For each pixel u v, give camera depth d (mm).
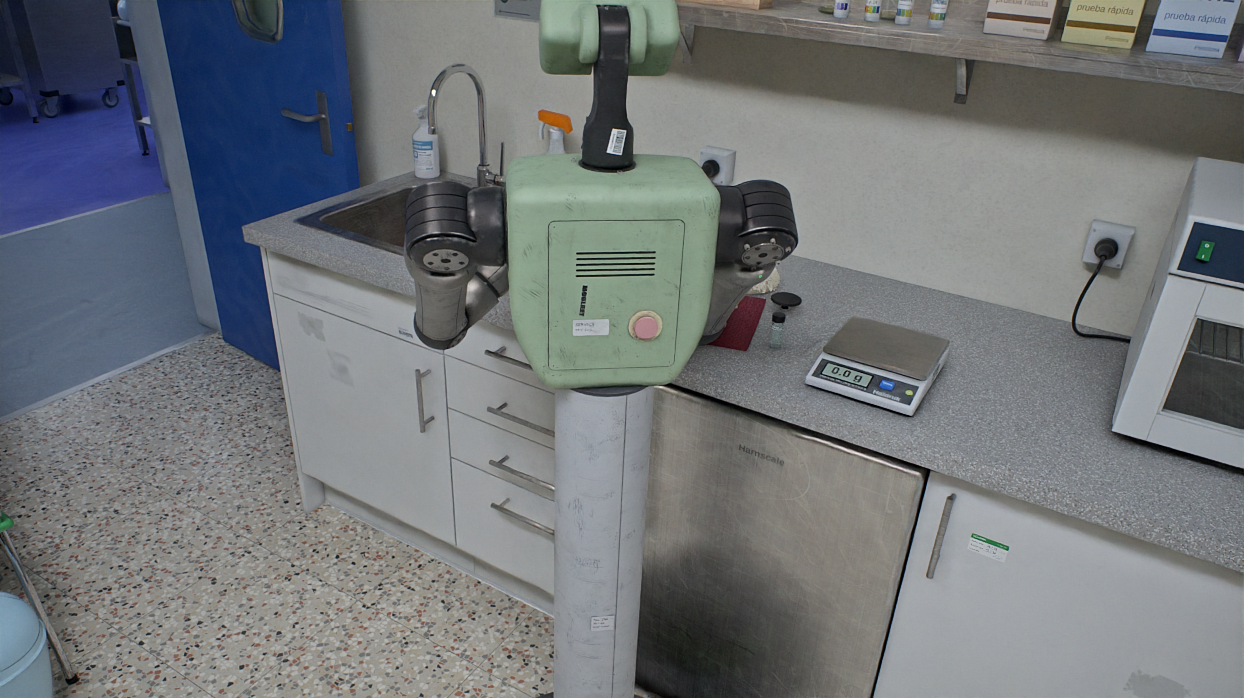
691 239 1168
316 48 2471
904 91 1860
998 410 1517
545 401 1888
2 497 2613
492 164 2530
